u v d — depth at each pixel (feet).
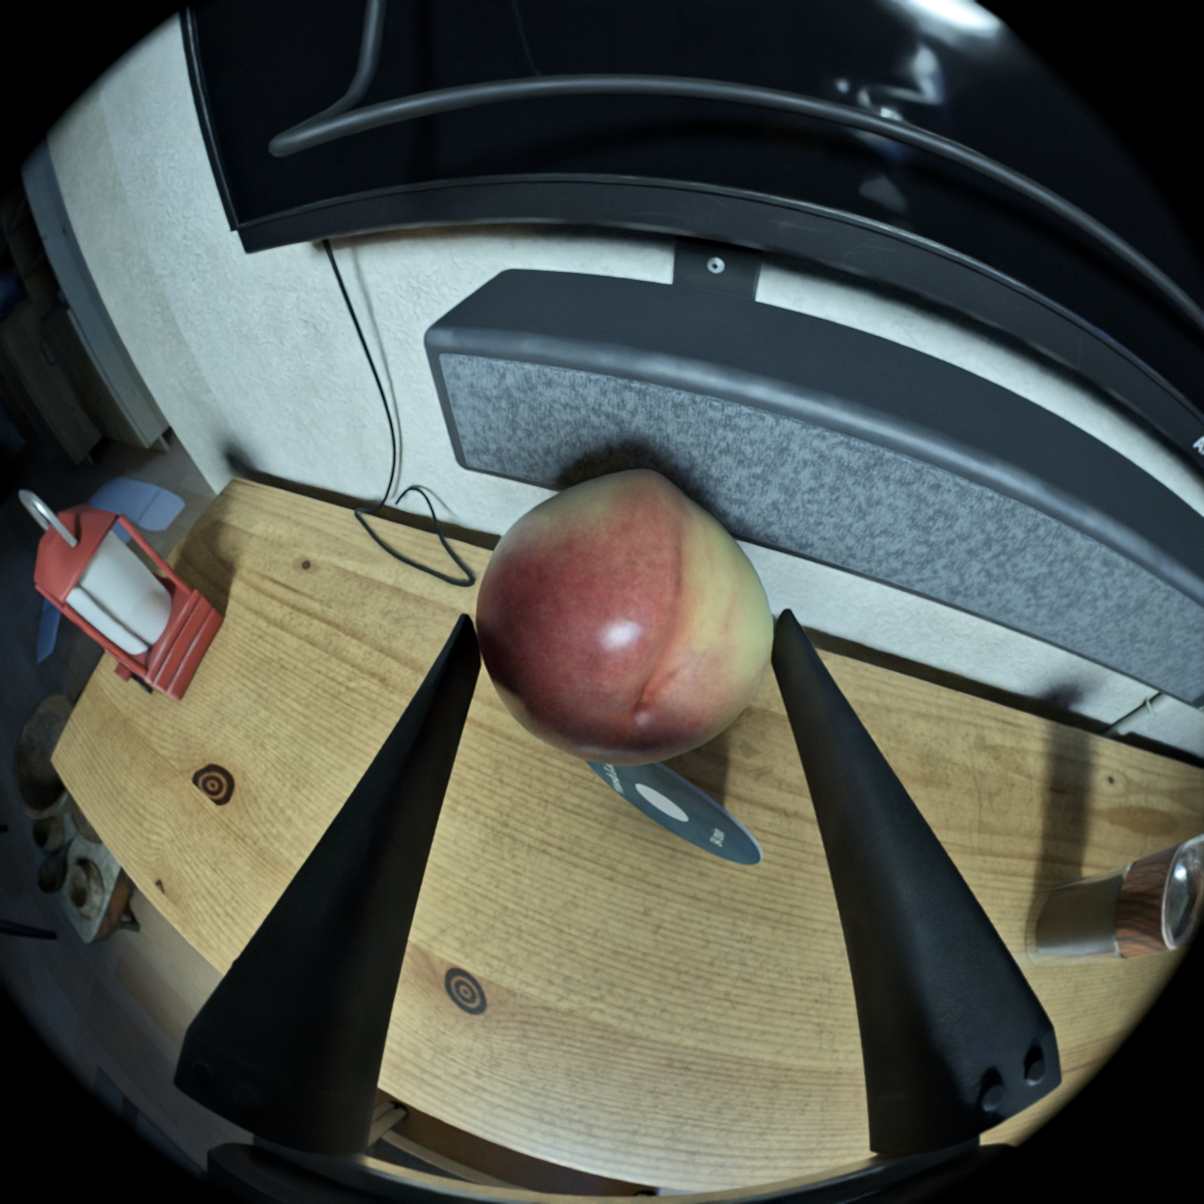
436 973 0.793
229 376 1.346
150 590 1.025
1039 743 0.952
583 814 0.984
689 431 0.589
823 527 0.622
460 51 0.311
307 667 1.192
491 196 0.475
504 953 0.822
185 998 1.736
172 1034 1.538
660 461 0.647
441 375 0.664
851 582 1.115
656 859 0.923
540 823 0.976
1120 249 0.170
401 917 0.255
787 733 1.055
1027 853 0.799
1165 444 0.435
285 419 1.440
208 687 1.159
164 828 0.922
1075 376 0.492
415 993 0.764
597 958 0.813
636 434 0.625
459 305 0.649
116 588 0.897
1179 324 0.193
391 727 1.101
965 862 0.827
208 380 1.406
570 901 0.882
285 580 1.354
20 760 1.609
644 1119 0.596
